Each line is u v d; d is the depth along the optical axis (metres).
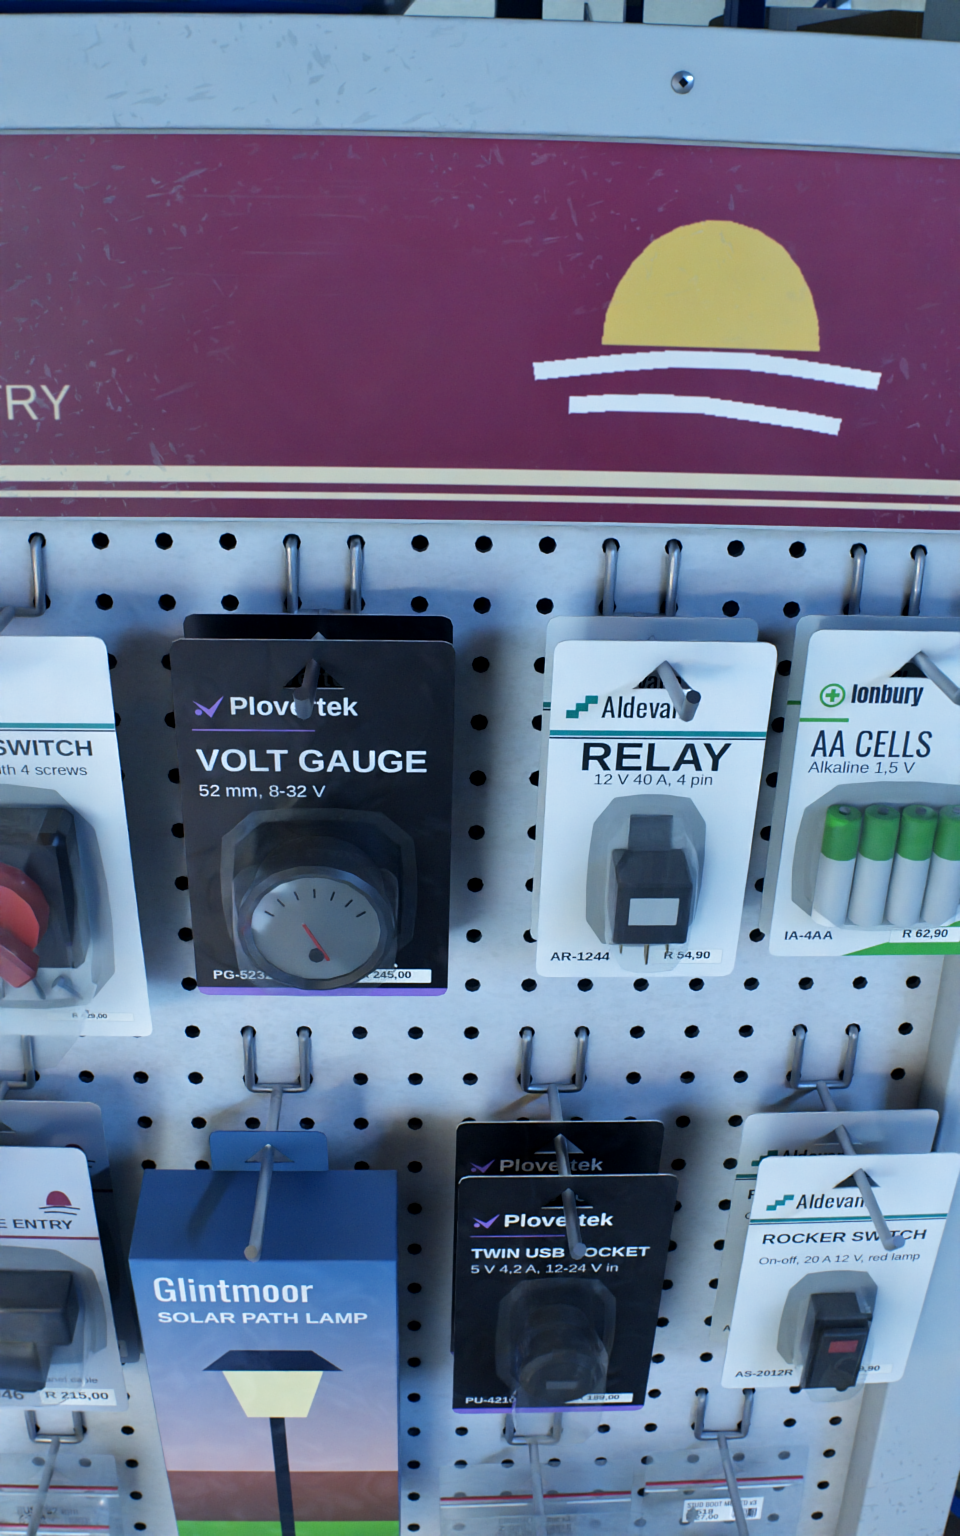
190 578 0.609
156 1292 0.630
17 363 0.556
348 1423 0.685
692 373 0.568
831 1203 0.654
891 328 0.565
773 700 0.640
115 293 0.548
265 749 0.562
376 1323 0.646
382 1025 0.693
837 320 0.563
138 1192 0.724
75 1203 0.649
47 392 0.560
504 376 0.566
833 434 0.579
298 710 0.498
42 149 0.527
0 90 0.509
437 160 0.535
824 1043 0.707
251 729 0.558
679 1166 0.734
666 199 0.544
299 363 0.561
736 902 0.608
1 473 0.571
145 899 0.663
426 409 0.569
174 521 0.600
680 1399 0.791
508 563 0.613
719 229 0.549
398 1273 0.687
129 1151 0.714
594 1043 0.701
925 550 0.621
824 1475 0.819
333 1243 0.631
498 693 0.634
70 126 0.515
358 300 0.553
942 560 0.620
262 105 0.515
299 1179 0.659
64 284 0.546
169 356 0.558
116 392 0.562
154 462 0.572
